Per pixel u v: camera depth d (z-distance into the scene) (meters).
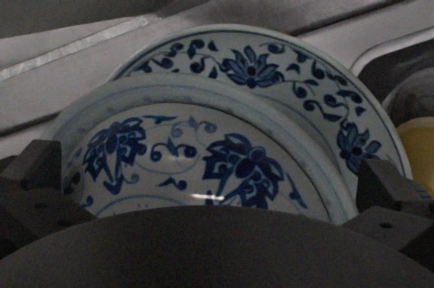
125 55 0.507
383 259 0.066
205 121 0.183
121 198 0.181
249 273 0.055
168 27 0.491
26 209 0.122
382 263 0.064
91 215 0.122
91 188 0.187
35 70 0.534
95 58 0.515
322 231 0.067
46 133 0.200
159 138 0.182
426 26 0.378
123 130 0.188
